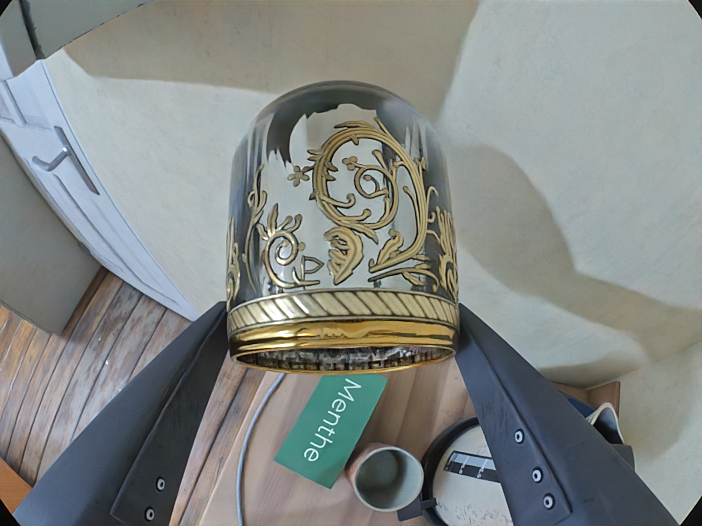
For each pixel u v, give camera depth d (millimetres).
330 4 123
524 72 118
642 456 203
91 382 959
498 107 141
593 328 262
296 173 71
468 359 80
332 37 140
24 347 920
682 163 97
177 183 322
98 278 1230
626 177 130
